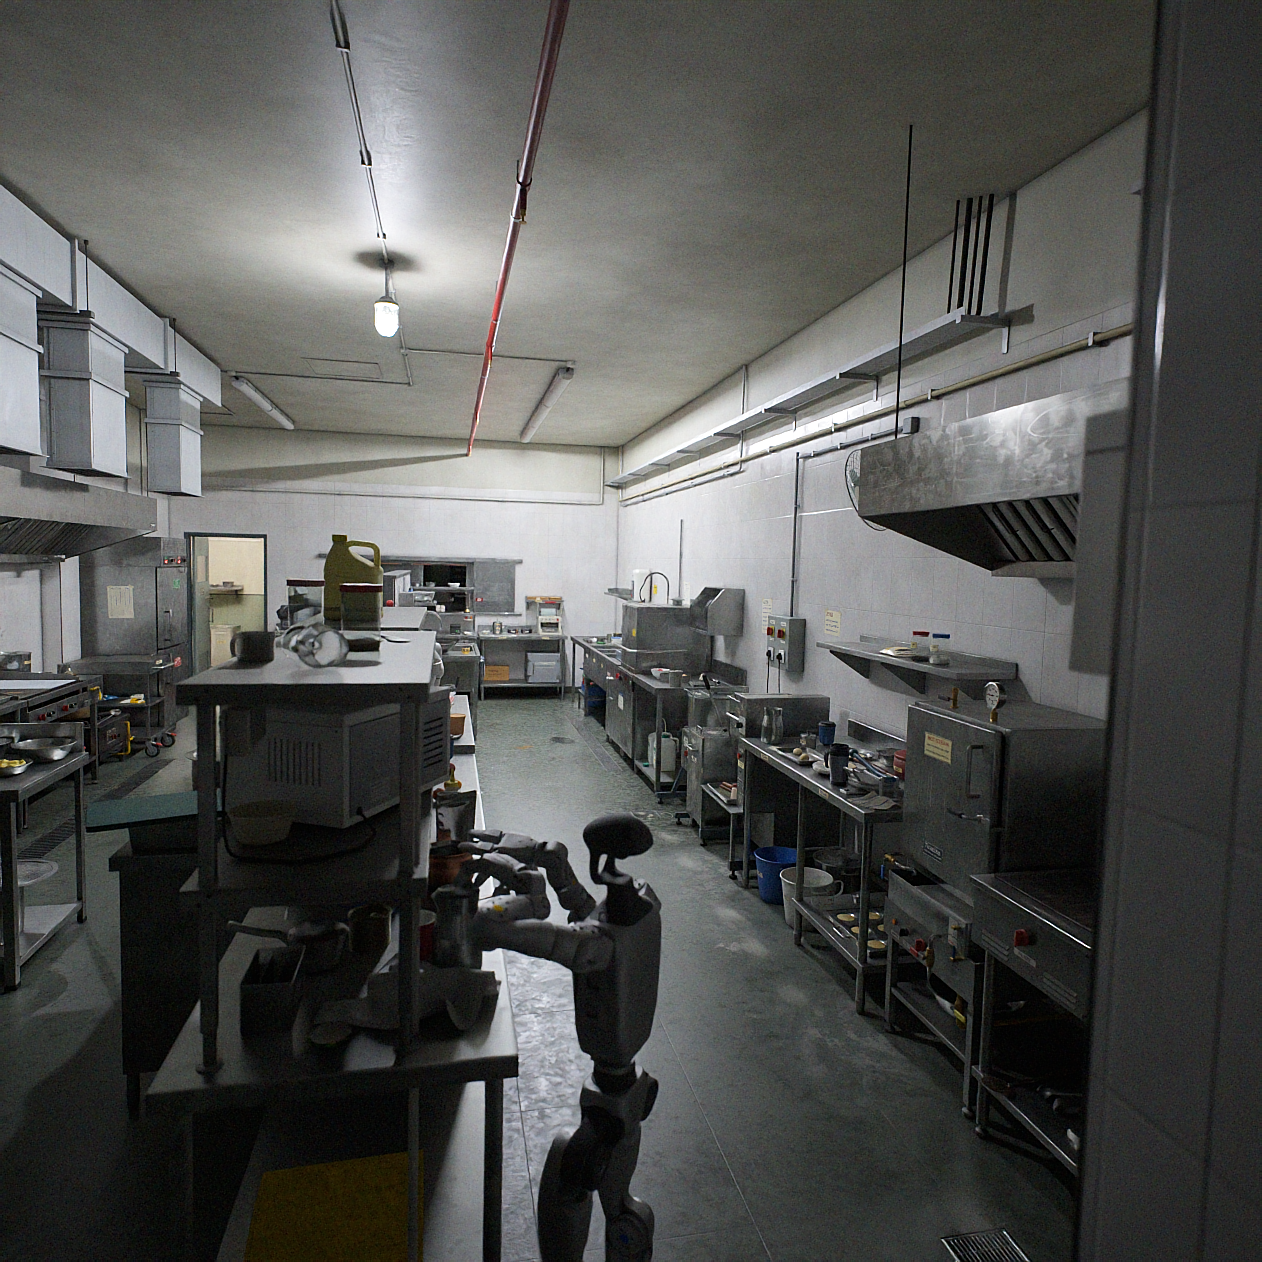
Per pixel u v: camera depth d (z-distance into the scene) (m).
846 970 3.833
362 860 1.698
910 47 2.593
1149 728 0.825
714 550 7.495
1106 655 0.944
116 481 8.819
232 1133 2.658
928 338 3.909
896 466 2.949
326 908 2.320
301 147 3.322
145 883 2.702
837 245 4.186
